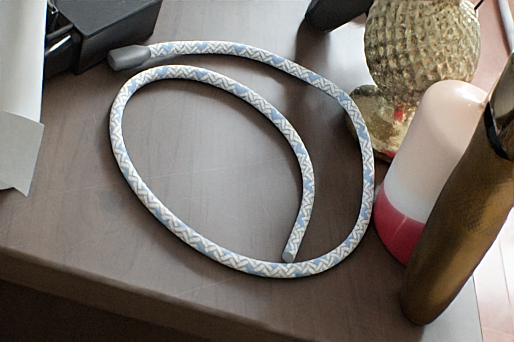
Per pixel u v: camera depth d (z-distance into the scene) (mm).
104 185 627
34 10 542
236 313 600
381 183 719
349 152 728
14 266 576
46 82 665
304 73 753
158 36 735
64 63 665
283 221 662
